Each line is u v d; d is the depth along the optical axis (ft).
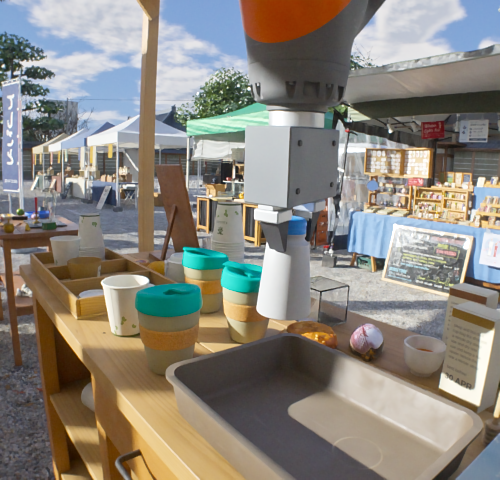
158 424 1.392
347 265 16.501
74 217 28.306
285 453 1.250
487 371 1.444
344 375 1.601
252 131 1.240
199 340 2.158
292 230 1.385
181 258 3.139
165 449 1.288
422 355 1.731
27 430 5.160
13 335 6.802
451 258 12.528
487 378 1.455
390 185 16.286
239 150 24.182
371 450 1.264
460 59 8.907
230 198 22.359
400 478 1.126
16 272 9.037
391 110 14.273
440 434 1.259
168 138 35.031
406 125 19.049
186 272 2.536
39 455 4.717
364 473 1.153
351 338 2.081
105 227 24.108
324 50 1.133
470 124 12.319
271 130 1.200
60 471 3.804
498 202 12.516
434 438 1.274
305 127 1.236
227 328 2.346
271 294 1.408
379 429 1.381
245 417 1.450
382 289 13.120
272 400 1.574
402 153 15.583
